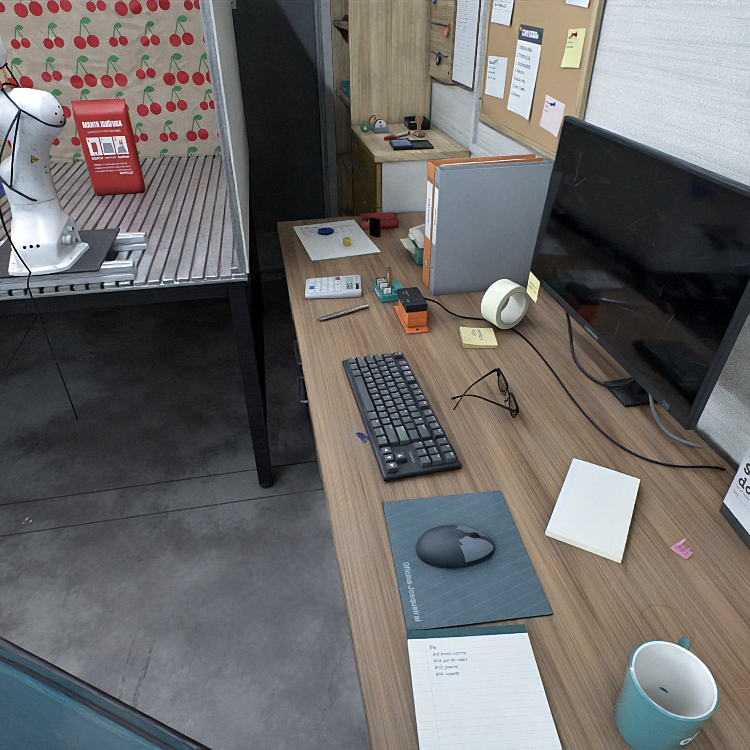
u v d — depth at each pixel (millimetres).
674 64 1028
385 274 1608
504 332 1339
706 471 957
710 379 772
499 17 1656
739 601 757
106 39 2252
